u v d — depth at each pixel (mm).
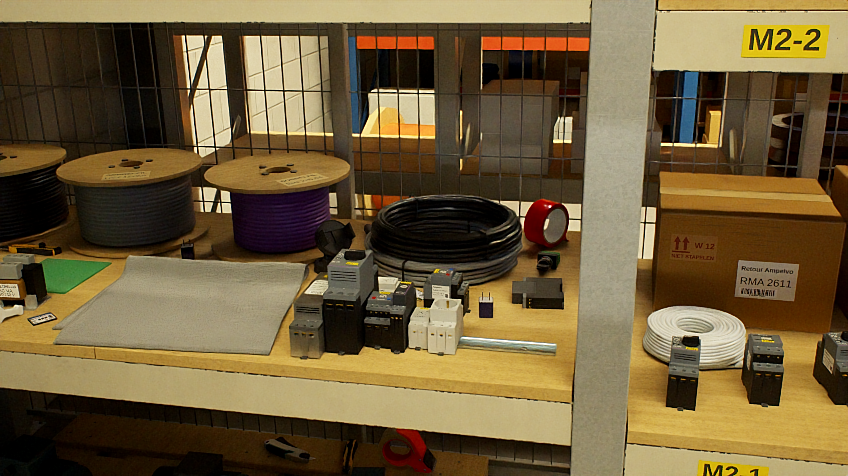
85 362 1459
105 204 1848
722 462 1268
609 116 1131
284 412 1405
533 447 2286
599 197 1170
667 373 1447
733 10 1062
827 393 1375
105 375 1459
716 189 1713
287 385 1387
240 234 1844
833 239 1519
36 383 1497
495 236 1670
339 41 2015
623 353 1238
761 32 1062
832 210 1570
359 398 1366
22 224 1960
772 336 1356
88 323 1511
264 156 1994
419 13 1144
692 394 1323
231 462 2226
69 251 1903
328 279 1395
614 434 1285
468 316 1537
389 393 1351
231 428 2489
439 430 1354
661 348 1472
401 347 1399
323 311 1392
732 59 1080
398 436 2137
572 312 1546
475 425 1337
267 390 1398
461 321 1443
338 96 2060
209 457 1915
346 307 1373
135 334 1468
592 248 1196
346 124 2080
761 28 1061
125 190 1835
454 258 1638
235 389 1411
